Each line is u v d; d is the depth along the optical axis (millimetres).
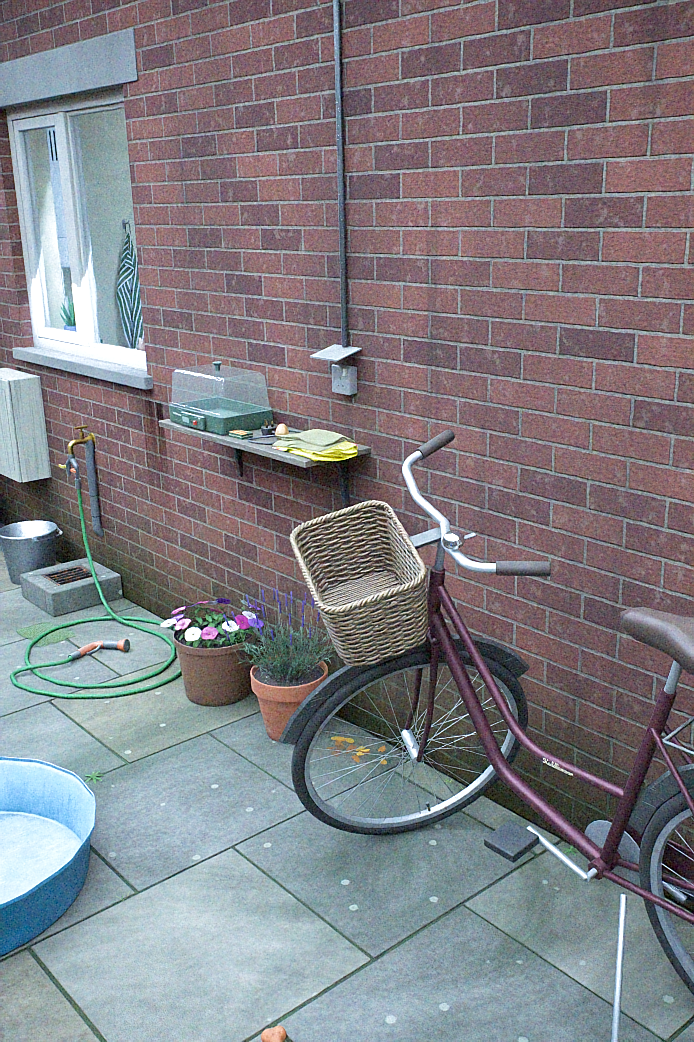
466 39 2548
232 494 3831
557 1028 2237
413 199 2800
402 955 2459
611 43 2250
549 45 2370
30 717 3644
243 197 3386
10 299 4996
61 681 3875
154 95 3658
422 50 2664
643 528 2454
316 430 3254
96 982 2399
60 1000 2348
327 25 2913
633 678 2574
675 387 2307
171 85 3564
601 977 2377
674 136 2183
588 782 2263
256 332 3493
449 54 2599
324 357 3089
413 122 2741
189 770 3277
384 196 2883
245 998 2340
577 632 2682
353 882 2723
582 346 2477
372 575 2572
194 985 2382
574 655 2707
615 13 2228
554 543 2677
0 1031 2266
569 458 2579
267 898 2670
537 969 2406
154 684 3832
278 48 3094
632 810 2207
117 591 4699
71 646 4220
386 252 2925
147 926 2579
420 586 2235
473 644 2432
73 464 4565
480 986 2359
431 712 2622
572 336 2493
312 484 3433
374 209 2925
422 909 2615
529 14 2394
